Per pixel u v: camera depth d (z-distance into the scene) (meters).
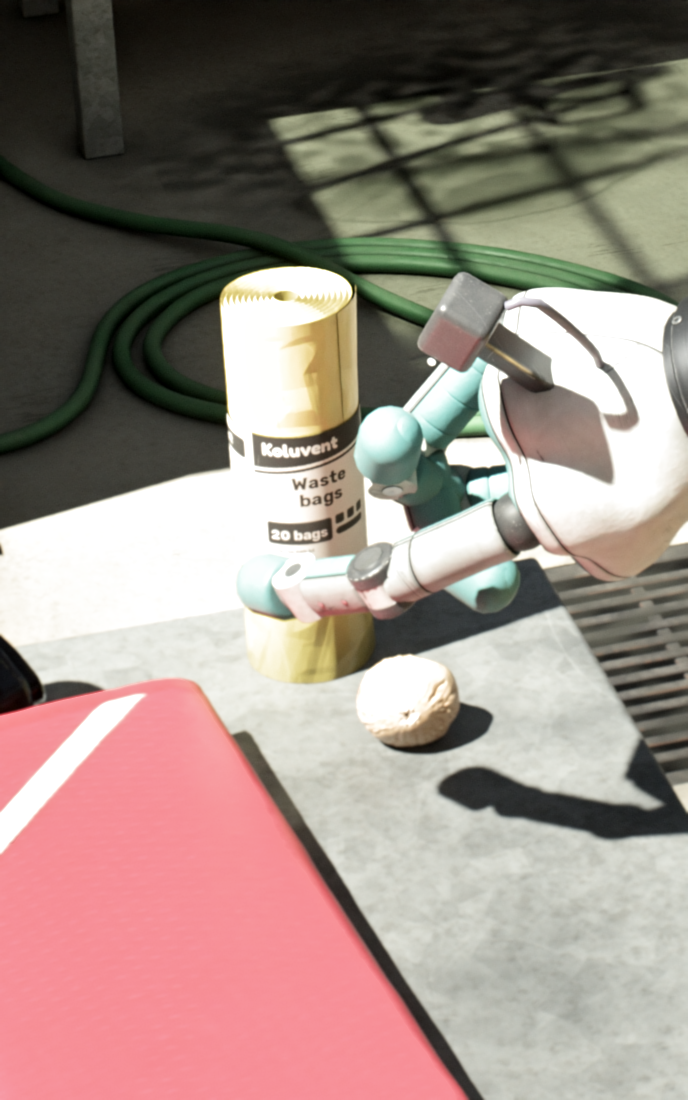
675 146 3.159
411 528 1.064
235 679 1.209
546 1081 0.990
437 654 1.219
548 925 1.063
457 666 1.211
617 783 1.136
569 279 2.872
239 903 1.029
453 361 0.974
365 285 2.861
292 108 3.287
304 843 1.112
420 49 3.416
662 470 1.001
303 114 3.271
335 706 1.189
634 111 3.235
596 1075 0.992
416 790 1.138
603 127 3.203
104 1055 0.959
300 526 1.177
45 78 3.388
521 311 1.036
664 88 3.291
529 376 0.993
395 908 1.075
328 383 1.161
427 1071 0.960
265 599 1.054
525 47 3.408
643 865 1.091
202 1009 0.979
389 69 3.369
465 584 1.053
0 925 1.018
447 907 1.075
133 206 3.086
